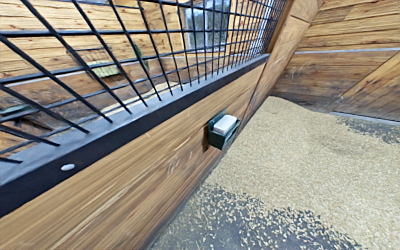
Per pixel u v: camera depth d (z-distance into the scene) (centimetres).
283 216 90.0
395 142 134.7
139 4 11.3
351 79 147.6
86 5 181.2
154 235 72.1
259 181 113.2
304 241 78.0
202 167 77.6
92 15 191.0
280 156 128.6
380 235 77.1
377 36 115.5
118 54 244.6
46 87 192.9
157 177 31.4
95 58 220.6
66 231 17.1
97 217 20.7
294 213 90.6
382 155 123.0
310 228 83.1
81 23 186.6
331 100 176.1
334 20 122.4
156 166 27.7
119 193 22.2
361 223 82.6
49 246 16.2
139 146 19.7
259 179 114.8
